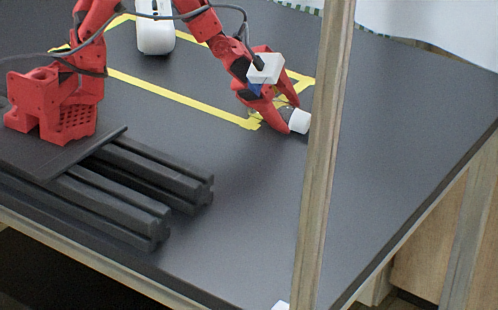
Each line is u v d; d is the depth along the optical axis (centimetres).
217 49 118.5
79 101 119.9
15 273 156.5
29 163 112.2
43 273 156.8
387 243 111.0
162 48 142.7
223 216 113.5
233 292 102.5
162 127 129.1
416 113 135.8
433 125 133.3
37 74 115.2
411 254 215.1
